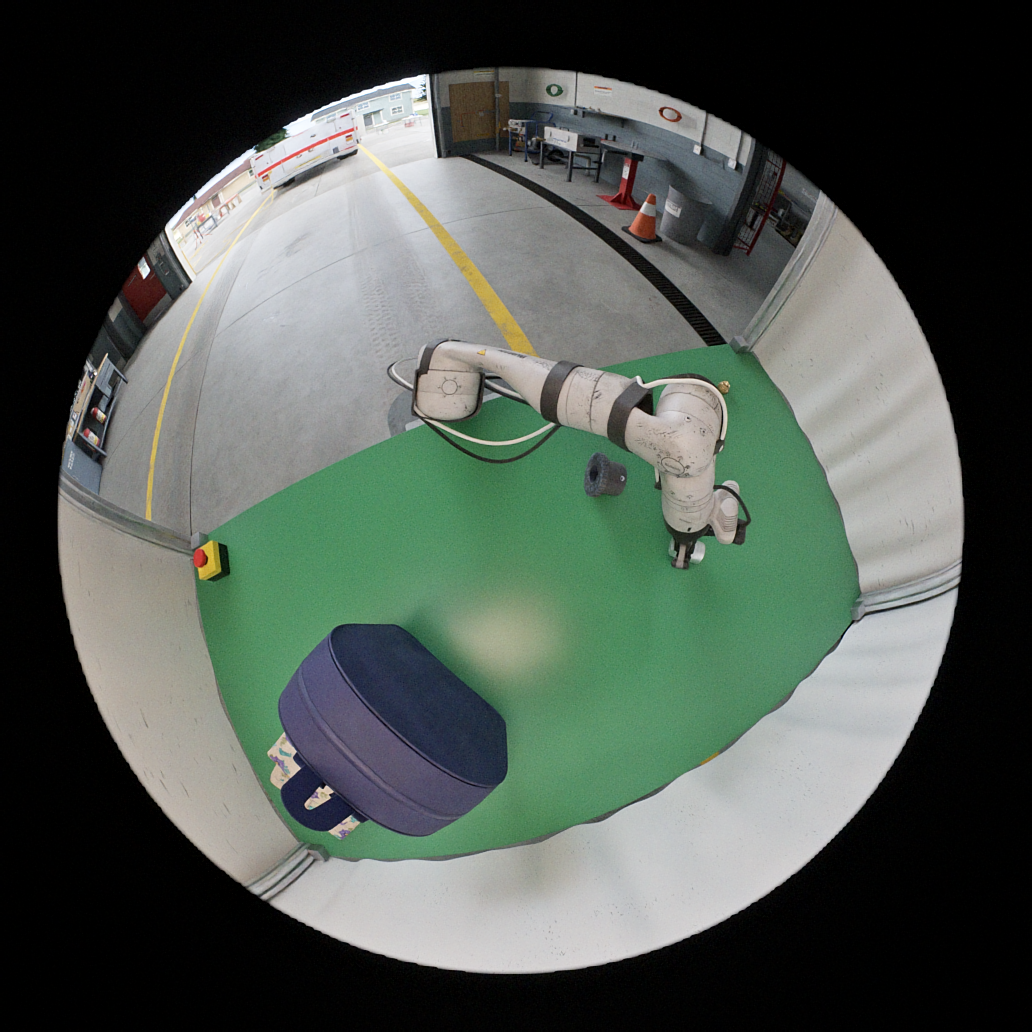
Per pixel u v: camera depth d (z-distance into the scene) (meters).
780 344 0.601
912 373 0.193
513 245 1.825
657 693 0.516
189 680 0.414
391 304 1.669
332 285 1.770
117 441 1.587
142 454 1.496
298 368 1.567
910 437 0.277
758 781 0.318
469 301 1.653
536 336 1.575
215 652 0.521
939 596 0.174
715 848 0.225
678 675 0.523
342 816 0.192
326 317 1.672
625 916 0.153
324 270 1.843
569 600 0.561
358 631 0.365
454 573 0.573
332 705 0.245
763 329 0.605
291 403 1.503
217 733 0.416
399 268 1.776
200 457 1.447
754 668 0.517
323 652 0.281
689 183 1.515
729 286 1.800
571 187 2.226
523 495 0.606
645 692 0.517
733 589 0.559
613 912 0.171
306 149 2.201
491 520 0.595
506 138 2.607
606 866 0.297
